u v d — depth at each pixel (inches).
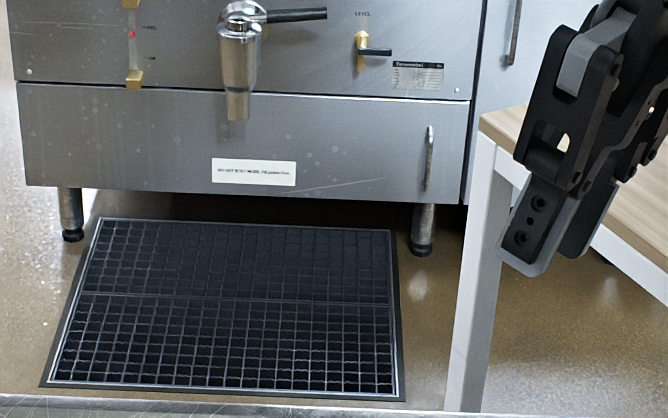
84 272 91.82
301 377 83.56
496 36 80.33
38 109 83.58
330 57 81.36
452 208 101.75
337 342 86.04
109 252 94.31
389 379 83.58
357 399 80.83
